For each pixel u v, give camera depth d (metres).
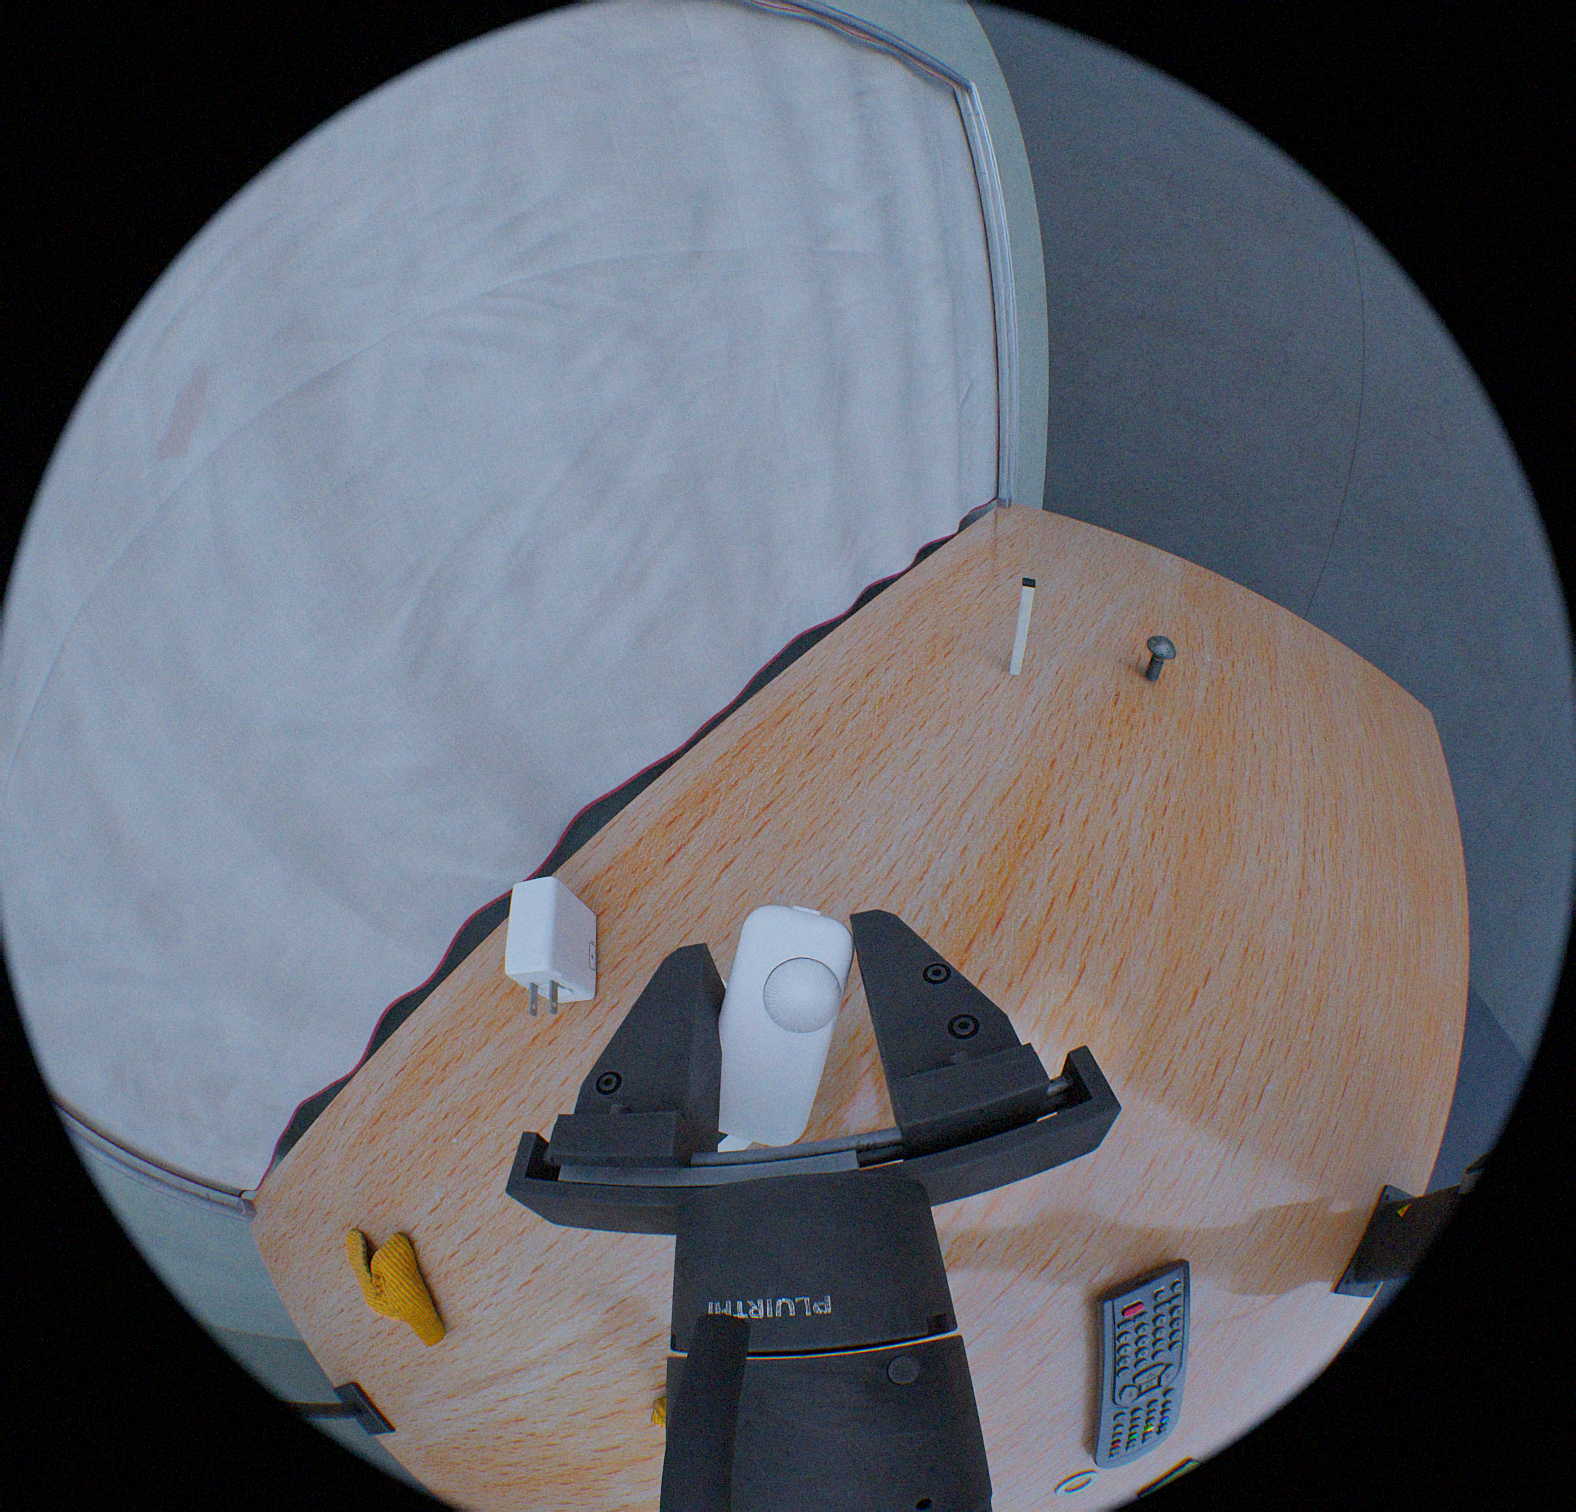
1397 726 0.272
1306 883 0.230
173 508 0.072
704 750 0.418
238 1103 0.166
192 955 0.134
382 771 0.238
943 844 0.325
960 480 0.578
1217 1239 0.113
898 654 0.458
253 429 0.090
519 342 0.172
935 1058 0.107
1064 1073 0.097
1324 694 0.330
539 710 0.321
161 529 0.071
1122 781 0.327
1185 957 0.235
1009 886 0.296
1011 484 0.636
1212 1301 0.082
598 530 0.275
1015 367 0.488
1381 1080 0.109
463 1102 0.247
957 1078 0.093
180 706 0.115
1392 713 0.285
